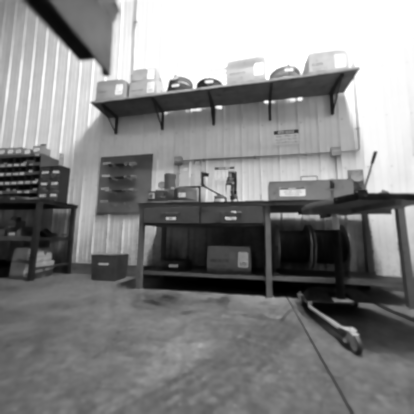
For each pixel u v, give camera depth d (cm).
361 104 276.1
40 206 278.0
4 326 135.8
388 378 89.8
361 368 95.7
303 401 75.7
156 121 332.9
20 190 329.9
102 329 130.7
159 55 347.6
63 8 39.0
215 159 301.6
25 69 401.2
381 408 74.1
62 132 365.6
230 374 89.1
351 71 245.4
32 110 385.3
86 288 232.3
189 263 247.4
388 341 121.8
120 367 93.2
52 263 300.9
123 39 366.1
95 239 327.2
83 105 365.0
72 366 94.1
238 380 85.5
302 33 304.3
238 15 328.3
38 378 86.9
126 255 294.3
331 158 274.8
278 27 312.8
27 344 113.3
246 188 291.6
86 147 351.1
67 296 201.1
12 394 78.7
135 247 312.5
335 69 251.8
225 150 304.5
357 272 241.8
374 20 286.9
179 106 314.7
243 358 100.9
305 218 271.7
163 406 72.4
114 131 337.7
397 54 275.6
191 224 226.1
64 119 369.0
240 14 325.8
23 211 360.3
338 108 279.3
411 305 179.7
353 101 278.6
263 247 266.9
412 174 254.7
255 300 195.2
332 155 268.2
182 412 70.1
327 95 286.2
